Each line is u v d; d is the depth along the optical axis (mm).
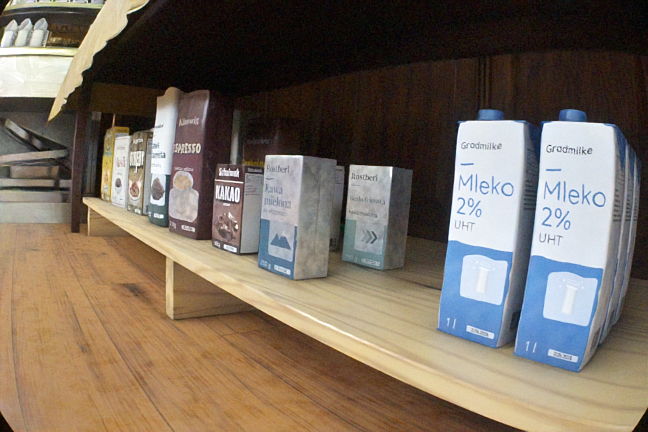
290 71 1560
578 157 288
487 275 353
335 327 387
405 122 1303
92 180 1832
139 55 1470
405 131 1303
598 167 275
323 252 582
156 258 1282
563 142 298
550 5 742
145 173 1093
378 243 670
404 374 322
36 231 1468
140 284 972
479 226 360
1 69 1388
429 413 499
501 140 343
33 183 1737
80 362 517
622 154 283
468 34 979
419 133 1262
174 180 845
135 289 925
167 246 721
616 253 305
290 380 576
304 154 1691
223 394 512
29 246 1184
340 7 980
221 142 810
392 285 570
